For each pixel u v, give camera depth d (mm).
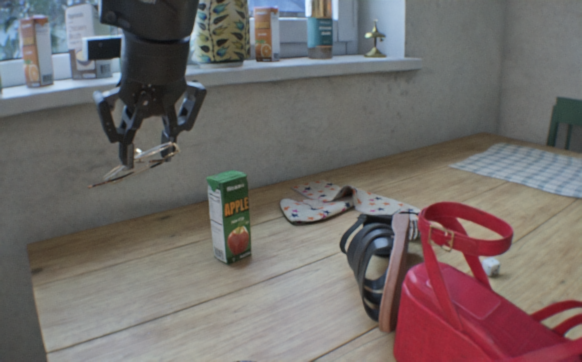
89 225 742
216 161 860
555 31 1205
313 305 497
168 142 534
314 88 954
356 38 1208
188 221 737
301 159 981
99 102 444
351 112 1033
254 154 907
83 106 688
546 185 847
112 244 655
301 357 412
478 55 1291
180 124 533
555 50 1221
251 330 456
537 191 818
